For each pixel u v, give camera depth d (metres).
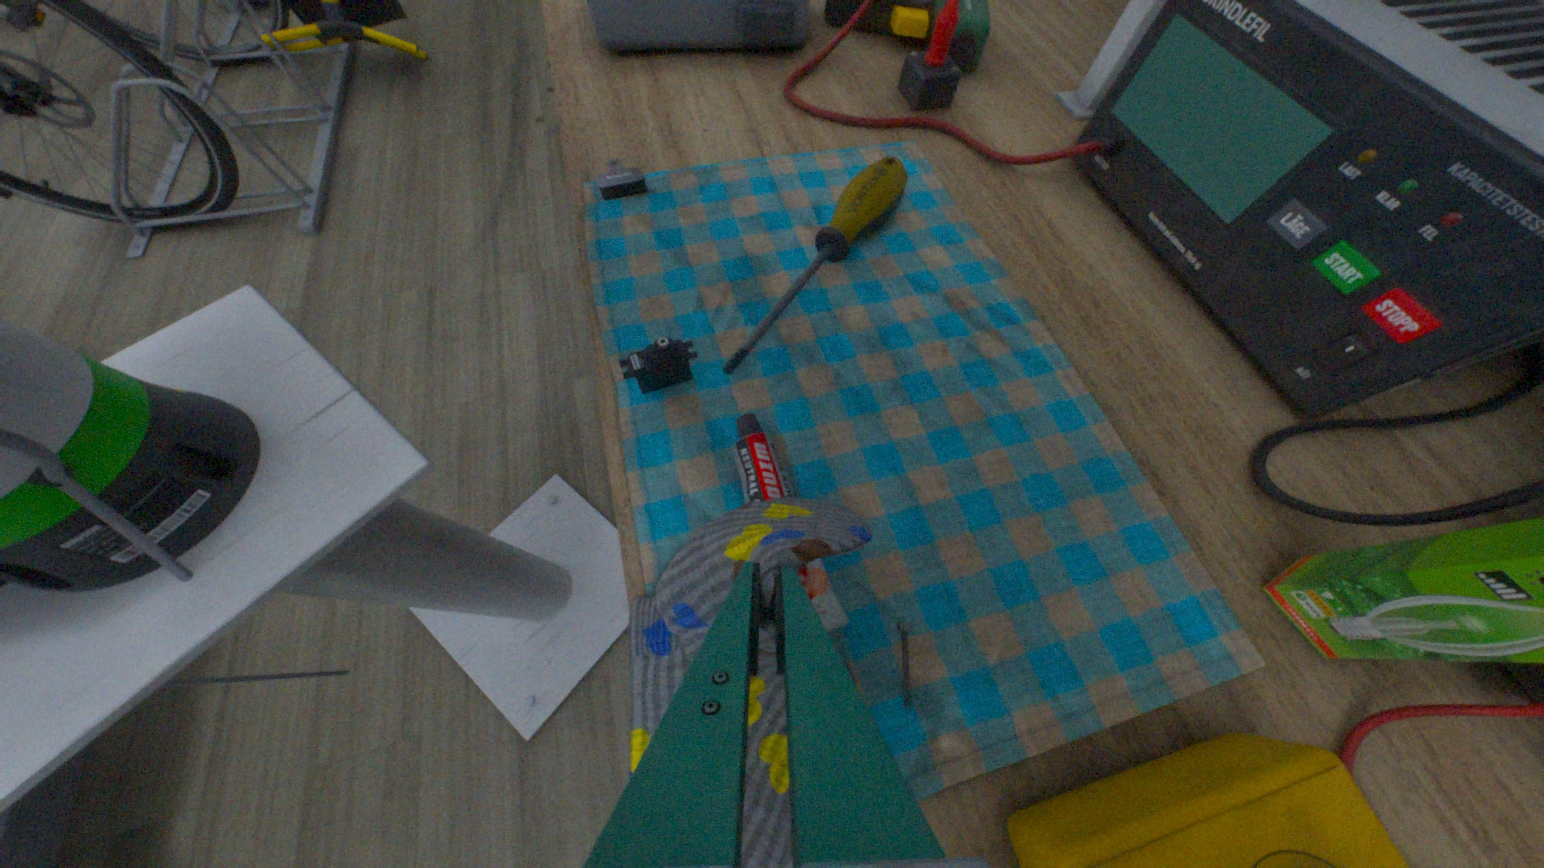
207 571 0.326
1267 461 0.275
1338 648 0.218
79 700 0.289
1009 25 0.504
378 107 1.766
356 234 1.472
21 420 0.250
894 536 0.237
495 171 1.649
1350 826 0.155
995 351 0.296
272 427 0.377
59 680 0.292
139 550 0.310
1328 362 0.264
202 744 0.875
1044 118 0.426
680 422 0.258
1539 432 0.299
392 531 0.515
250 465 0.356
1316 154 0.250
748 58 0.437
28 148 1.543
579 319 1.382
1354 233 0.244
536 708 0.927
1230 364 0.307
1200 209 0.308
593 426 1.227
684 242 0.321
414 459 0.373
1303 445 0.282
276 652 0.950
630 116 0.384
